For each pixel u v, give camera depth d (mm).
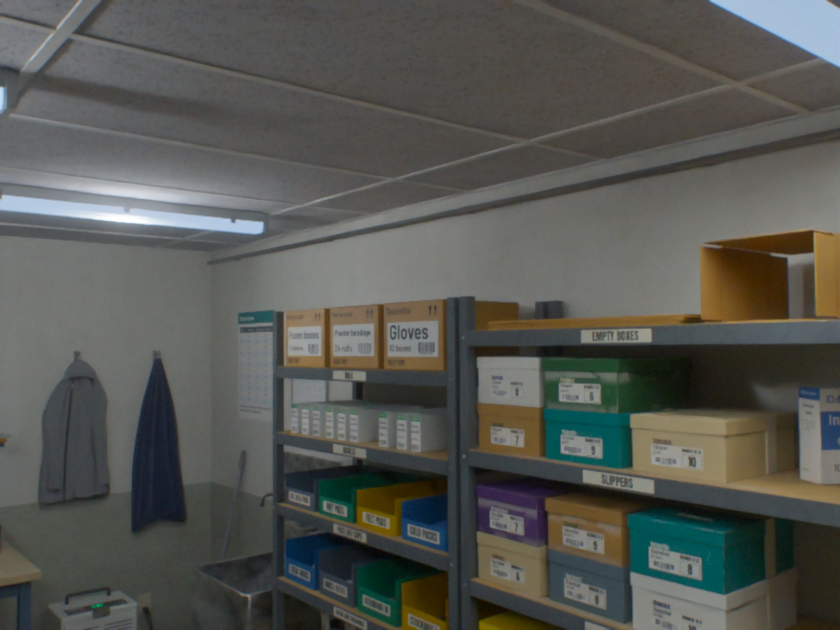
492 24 1381
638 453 1822
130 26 1379
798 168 1949
